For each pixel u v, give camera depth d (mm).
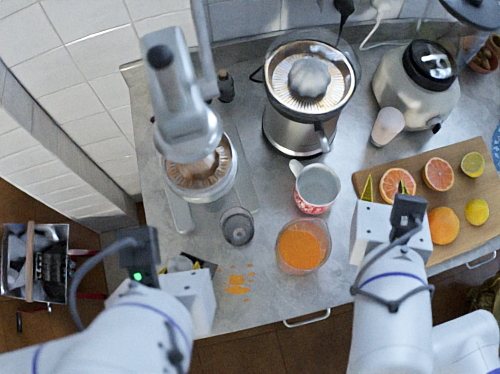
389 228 556
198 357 1547
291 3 762
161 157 597
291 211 804
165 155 496
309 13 806
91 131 1057
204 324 424
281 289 759
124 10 661
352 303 1615
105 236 1693
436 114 780
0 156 830
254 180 823
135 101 878
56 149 943
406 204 483
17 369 262
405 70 746
